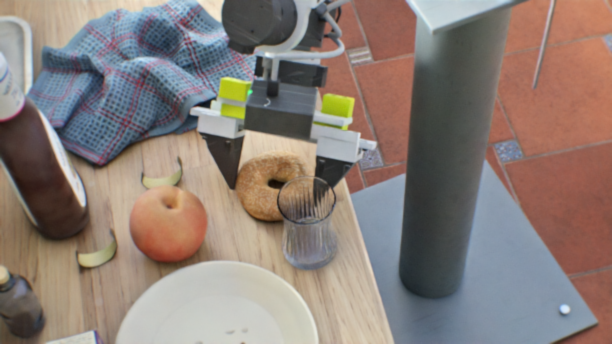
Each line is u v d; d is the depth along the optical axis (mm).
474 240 2081
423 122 1571
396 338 1955
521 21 2468
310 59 1006
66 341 903
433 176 1663
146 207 980
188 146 1122
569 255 2064
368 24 2484
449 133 1558
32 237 1058
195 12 1220
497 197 2143
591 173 2186
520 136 2255
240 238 1046
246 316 973
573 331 1948
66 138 1130
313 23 997
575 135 2250
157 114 1131
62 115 1118
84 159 1115
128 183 1095
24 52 1200
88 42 1213
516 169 2200
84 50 1210
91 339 903
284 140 1121
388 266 2053
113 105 1101
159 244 981
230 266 996
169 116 1135
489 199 2141
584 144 2234
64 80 1184
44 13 1259
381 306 992
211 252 1037
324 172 1025
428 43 1427
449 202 1717
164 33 1186
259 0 921
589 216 2119
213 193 1082
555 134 2254
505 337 1946
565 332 1947
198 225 995
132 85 1118
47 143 951
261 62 1028
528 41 2427
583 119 2276
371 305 992
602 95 2316
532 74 2363
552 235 2095
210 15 1230
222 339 959
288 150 1113
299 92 948
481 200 2140
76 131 1132
